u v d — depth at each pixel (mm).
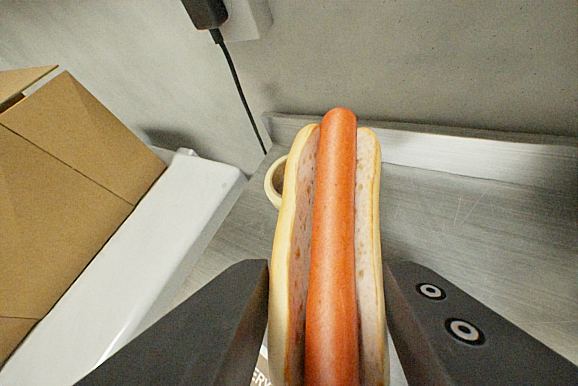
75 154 306
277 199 291
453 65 202
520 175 231
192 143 612
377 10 194
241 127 439
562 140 195
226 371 54
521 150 210
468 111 228
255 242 292
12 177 260
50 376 268
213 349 56
